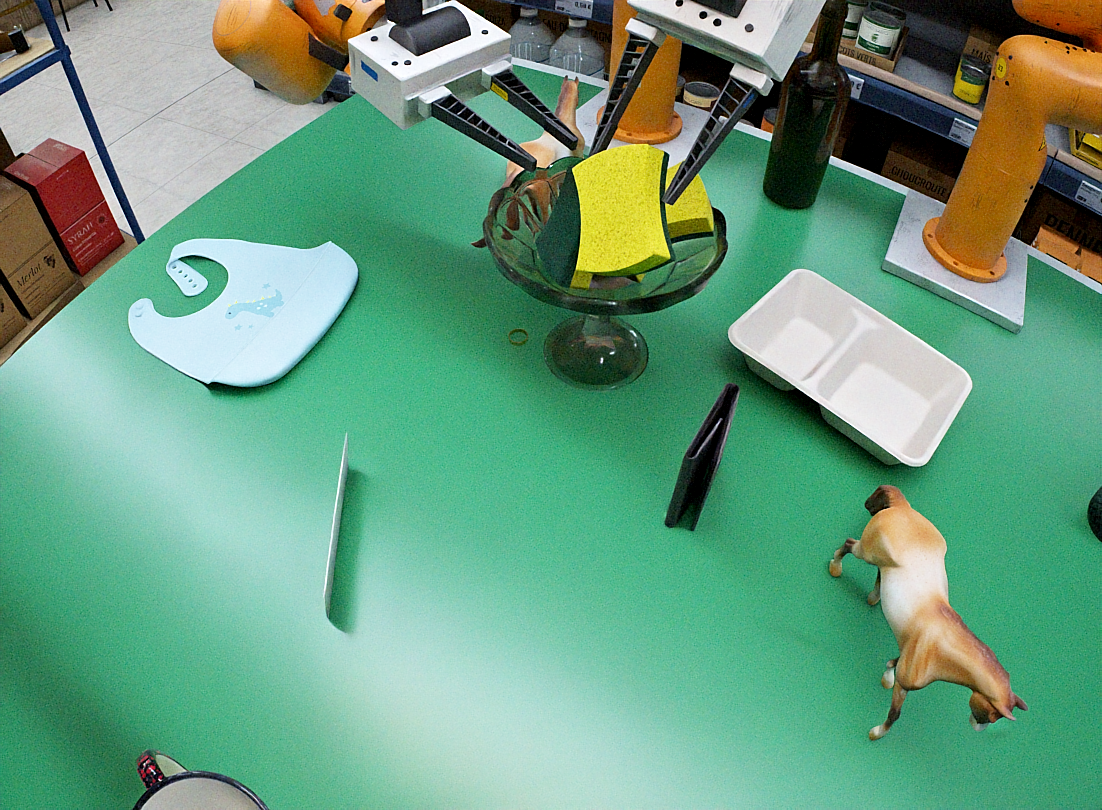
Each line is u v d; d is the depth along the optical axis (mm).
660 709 496
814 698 497
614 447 639
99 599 535
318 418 657
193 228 848
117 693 485
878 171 1982
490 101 1034
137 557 562
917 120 1472
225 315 742
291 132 2368
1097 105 560
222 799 349
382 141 963
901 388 684
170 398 672
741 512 598
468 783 462
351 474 620
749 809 447
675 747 478
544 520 594
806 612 541
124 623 523
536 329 729
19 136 2599
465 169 912
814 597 548
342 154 944
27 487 602
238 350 709
